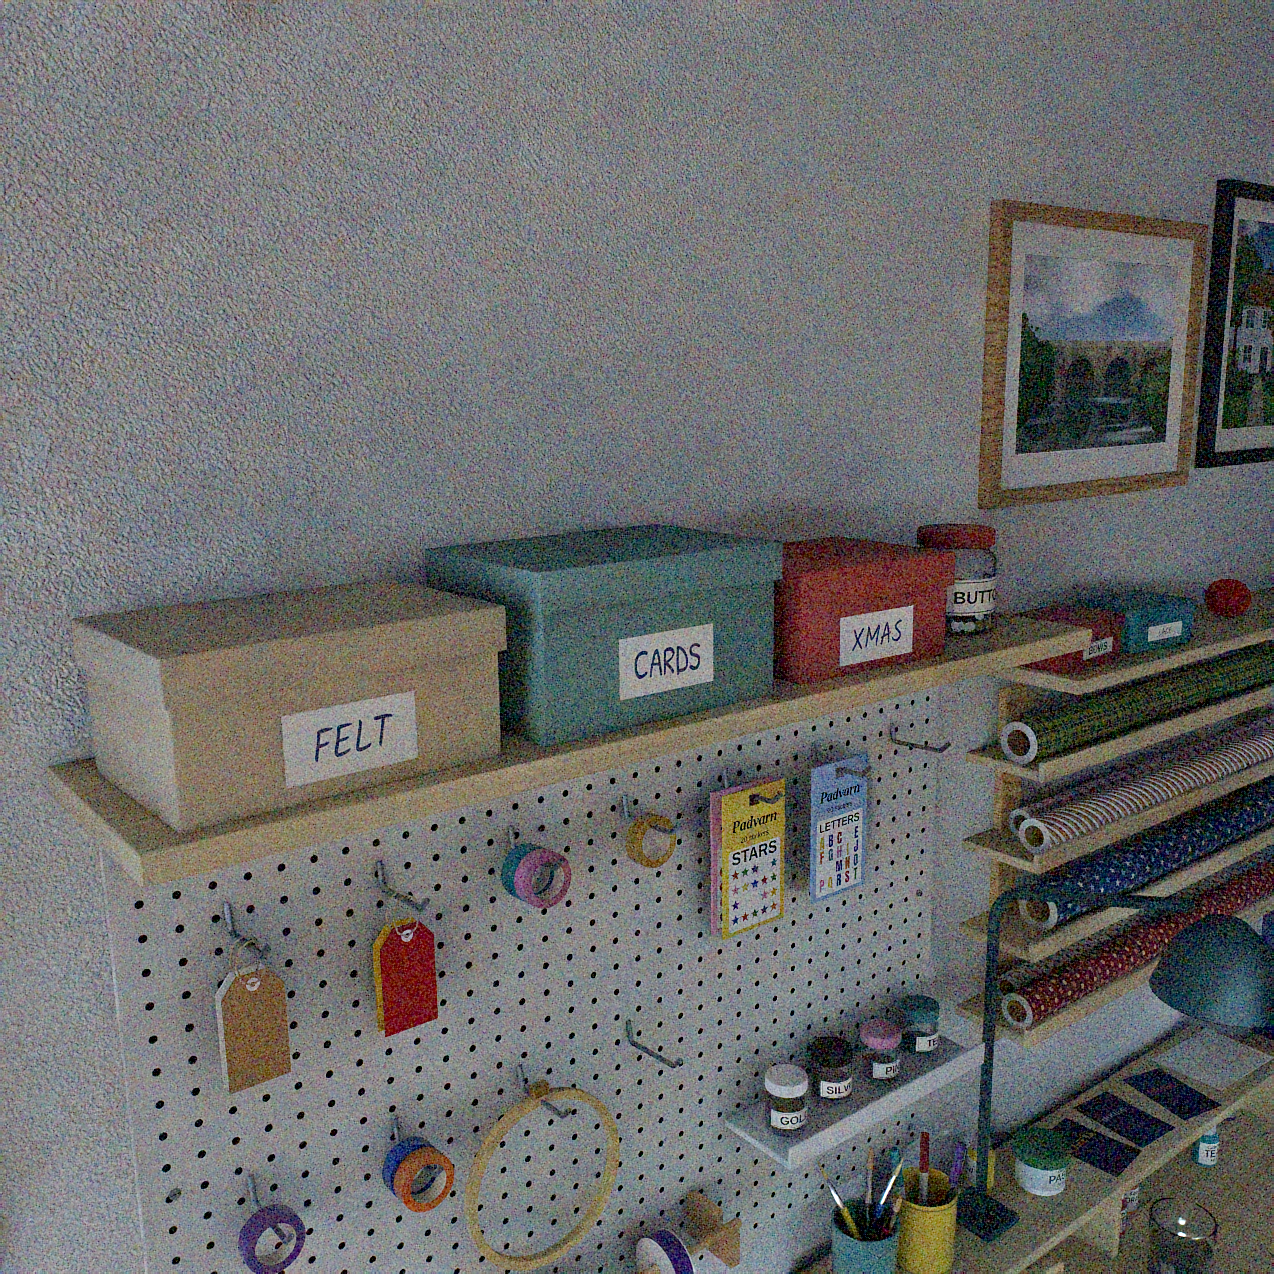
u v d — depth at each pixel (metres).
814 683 1.021
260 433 0.885
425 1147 0.975
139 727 0.728
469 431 0.990
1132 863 1.577
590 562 0.863
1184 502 1.696
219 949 0.886
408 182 0.925
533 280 1.005
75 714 0.836
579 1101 1.124
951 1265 1.391
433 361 0.961
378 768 0.777
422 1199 0.969
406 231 0.930
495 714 0.829
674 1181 1.218
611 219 1.043
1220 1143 1.779
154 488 0.846
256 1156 0.930
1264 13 1.629
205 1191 0.909
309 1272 0.975
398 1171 0.960
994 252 1.347
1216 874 1.833
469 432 0.990
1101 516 1.574
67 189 0.784
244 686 0.707
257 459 0.887
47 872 0.841
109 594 0.838
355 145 0.896
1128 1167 1.571
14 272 0.773
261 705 0.720
